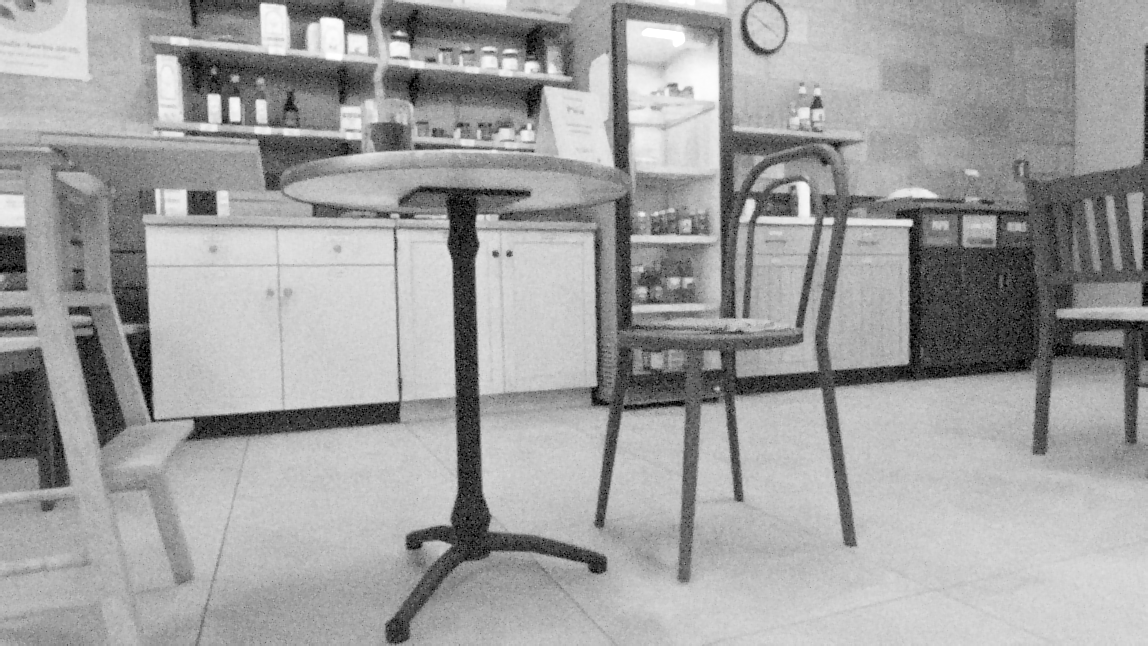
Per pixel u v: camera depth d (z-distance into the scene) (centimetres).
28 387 253.6
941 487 191.9
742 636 112.1
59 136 93.9
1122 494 182.3
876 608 120.8
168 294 268.0
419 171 105.7
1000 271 416.7
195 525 173.0
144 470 99.6
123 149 97.4
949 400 335.9
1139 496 180.3
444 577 124.2
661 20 319.8
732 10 406.8
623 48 313.3
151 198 303.1
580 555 137.9
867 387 384.0
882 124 450.4
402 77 331.3
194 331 271.6
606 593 129.1
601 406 339.4
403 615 113.9
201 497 197.7
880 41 447.9
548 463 228.3
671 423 292.3
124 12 297.6
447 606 125.1
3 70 282.5
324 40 307.9
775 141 415.6
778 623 116.1
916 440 250.8
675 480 204.7
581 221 355.5
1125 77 484.4
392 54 319.4
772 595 126.8
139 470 99.3
